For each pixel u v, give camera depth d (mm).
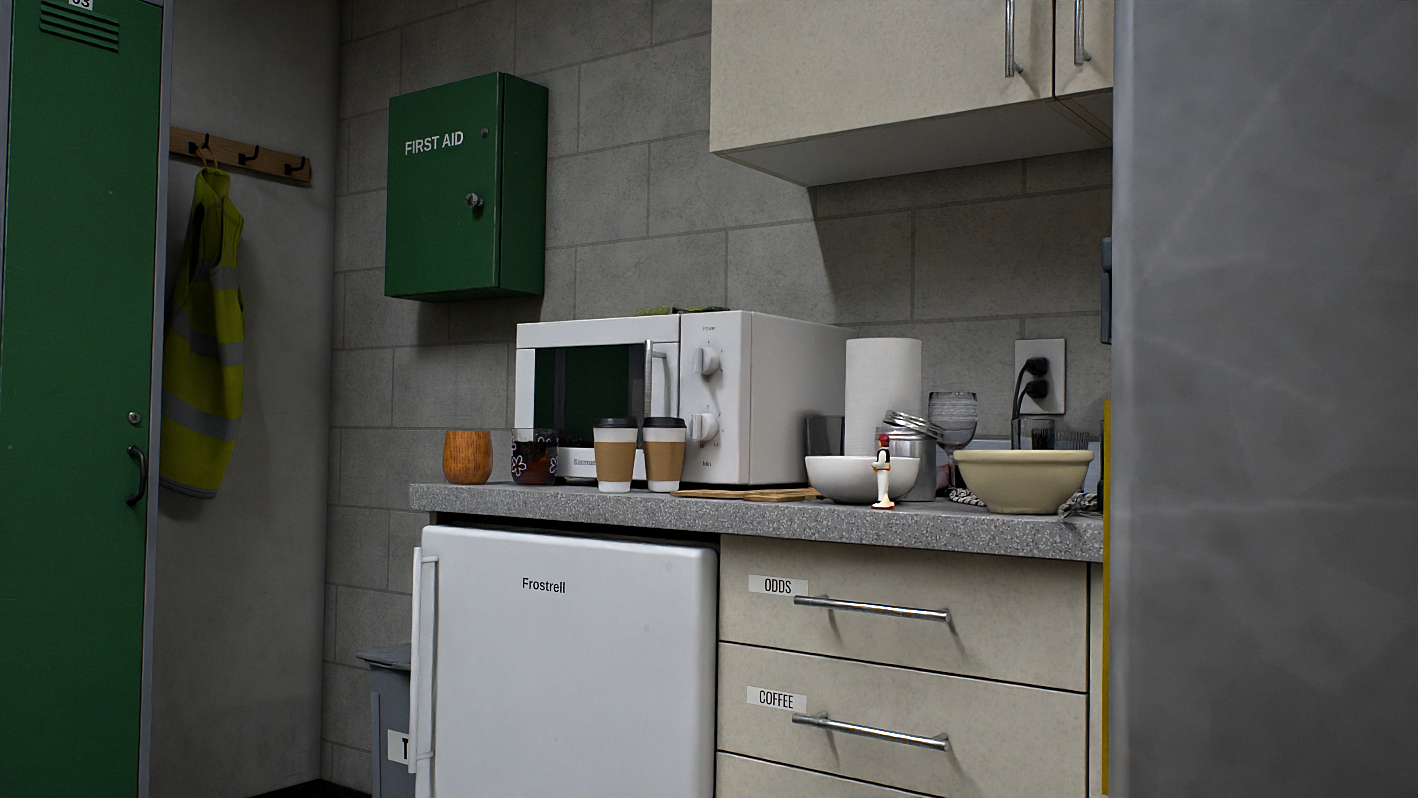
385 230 2850
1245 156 106
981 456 1295
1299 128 104
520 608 1666
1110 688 113
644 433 1658
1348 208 101
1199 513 107
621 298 2391
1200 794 107
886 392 1638
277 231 2836
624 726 1544
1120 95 114
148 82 2115
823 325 1849
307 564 2902
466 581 1734
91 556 2028
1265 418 104
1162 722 109
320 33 2939
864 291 2056
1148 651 110
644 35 2379
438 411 2712
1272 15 105
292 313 2870
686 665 1487
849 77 1731
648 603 1527
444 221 2495
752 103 1834
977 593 1300
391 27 2864
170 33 2149
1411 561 97
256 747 2785
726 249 2237
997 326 1907
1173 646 108
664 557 1514
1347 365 101
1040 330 1864
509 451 2568
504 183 2424
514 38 2605
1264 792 103
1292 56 104
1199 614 107
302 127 2895
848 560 1398
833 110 1745
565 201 2494
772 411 1724
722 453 1668
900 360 1642
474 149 2447
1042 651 1254
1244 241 106
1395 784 98
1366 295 100
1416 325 98
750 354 1678
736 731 1486
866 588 1383
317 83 2931
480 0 2676
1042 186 1870
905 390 1644
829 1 1756
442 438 2700
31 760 1946
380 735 2285
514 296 2563
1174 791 108
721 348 1676
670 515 1511
